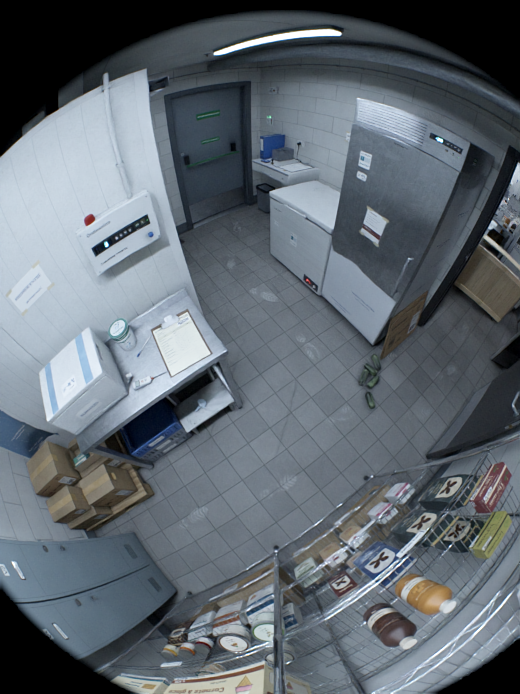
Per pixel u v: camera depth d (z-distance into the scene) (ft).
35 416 3.427
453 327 8.079
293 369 7.163
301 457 6.165
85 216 2.085
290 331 7.680
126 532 4.947
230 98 5.363
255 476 5.928
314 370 7.169
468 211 3.805
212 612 2.898
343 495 5.759
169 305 4.318
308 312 8.000
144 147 1.876
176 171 7.091
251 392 6.847
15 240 1.379
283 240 7.763
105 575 2.627
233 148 7.719
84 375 2.848
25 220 1.336
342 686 0.777
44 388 2.715
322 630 2.487
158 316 4.261
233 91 5.070
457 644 0.654
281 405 6.722
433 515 2.225
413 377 7.167
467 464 4.693
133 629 2.554
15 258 1.546
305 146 6.622
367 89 3.223
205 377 6.982
